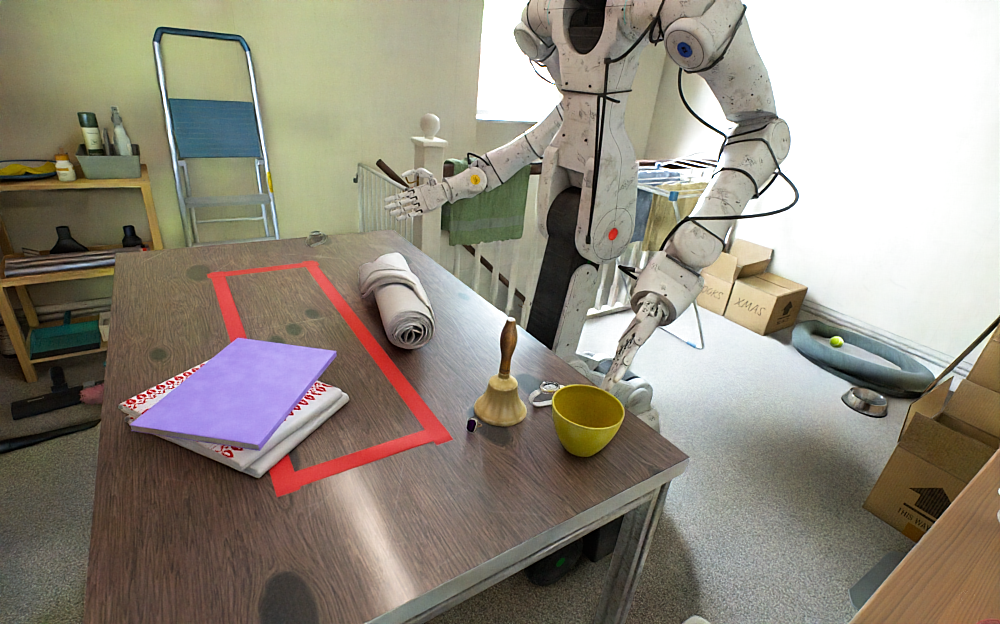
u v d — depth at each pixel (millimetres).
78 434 1746
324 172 2629
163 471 603
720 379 2485
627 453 711
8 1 1774
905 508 1667
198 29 2100
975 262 2444
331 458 648
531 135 1409
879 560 1579
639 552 787
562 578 1420
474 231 2197
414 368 856
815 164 2954
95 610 452
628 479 664
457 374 852
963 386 1808
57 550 1354
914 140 2556
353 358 867
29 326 2148
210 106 2202
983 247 2411
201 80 2177
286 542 532
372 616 470
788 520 1694
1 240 1984
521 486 635
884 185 2694
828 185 2916
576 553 1392
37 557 1331
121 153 1927
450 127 2927
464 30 2737
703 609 1375
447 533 561
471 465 660
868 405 2308
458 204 2111
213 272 1133
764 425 2171
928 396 1694
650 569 1473
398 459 658
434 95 2793
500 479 643
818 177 2953
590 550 1405
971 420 1796
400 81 2657
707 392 2367
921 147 2538
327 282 1142
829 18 2768
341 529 553
